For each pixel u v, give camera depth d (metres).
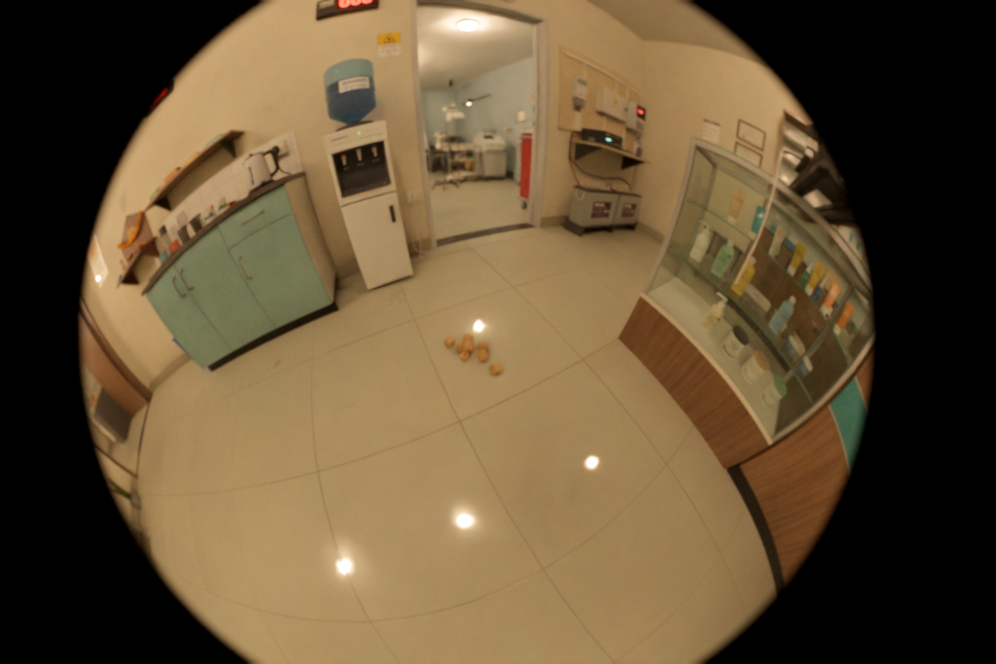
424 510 0.576
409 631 0.257
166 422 0.510
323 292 1.074
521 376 0.915
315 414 0.790
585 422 0.762
